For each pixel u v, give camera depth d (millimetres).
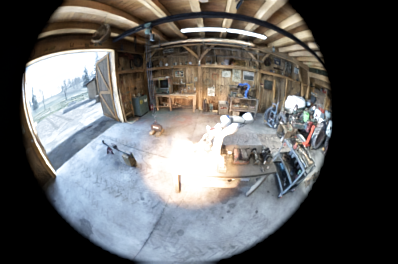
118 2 948
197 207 1047
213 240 379
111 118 4466
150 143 2769
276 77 3143
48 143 1669
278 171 979
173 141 2833
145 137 3054
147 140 2906
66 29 613
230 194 1142
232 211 808
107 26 1200
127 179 1576
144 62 5023
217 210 916
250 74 3714
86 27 1147
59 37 705
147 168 1915
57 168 993
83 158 1828
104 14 1016
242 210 748
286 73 2741
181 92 5056
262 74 3456
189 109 5190
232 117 837
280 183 708
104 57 3265
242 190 1131
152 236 522
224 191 1239
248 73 3737
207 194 1261
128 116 4506
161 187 1476
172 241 455
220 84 4415
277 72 2960
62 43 881
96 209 691
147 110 5000
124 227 571
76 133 2993
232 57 3615
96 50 2273
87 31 1303
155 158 2216
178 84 4823
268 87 3526
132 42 3981
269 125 2879
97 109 6256
